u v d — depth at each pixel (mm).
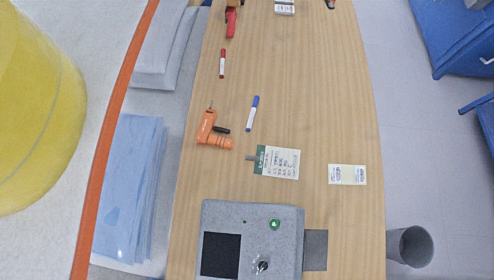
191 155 802
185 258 683
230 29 950
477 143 1621
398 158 1589
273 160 794
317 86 896
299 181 769
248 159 791
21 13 287
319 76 913
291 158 795
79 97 385
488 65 1635
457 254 1330
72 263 310
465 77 1862
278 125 839
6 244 317
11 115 247
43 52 299
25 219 331
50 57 315
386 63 1896
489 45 1455
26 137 274
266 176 776
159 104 1012
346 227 711
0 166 256
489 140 1453
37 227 327
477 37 1402
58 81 326
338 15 1044
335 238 700
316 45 971
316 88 893
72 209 339
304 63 935
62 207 340
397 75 1852
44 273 302
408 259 1231
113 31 475
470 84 1834
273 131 831
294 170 781
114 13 498
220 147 811
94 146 379
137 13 493
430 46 1819
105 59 446
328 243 695
